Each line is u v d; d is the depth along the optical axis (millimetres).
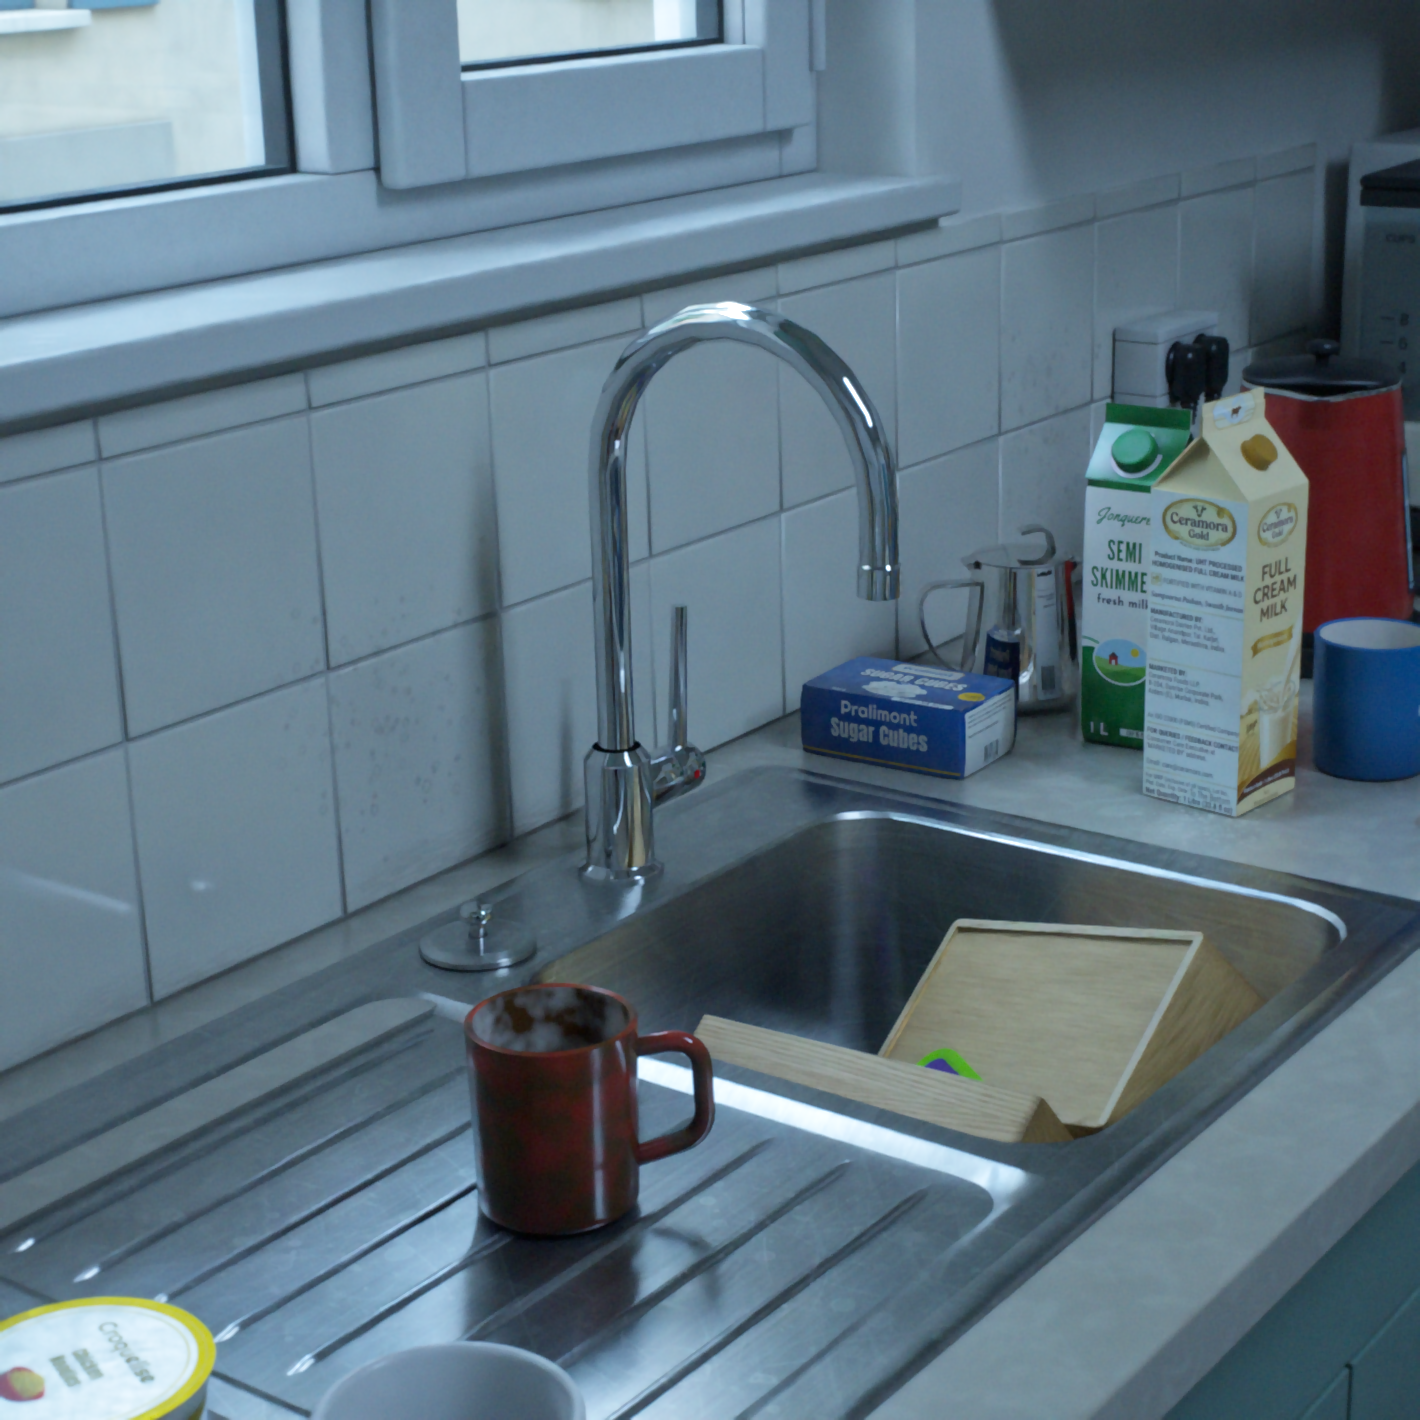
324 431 1484
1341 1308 1380
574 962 1512
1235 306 2412
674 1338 1115
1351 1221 1256
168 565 1405
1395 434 1966
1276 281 2475
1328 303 2595
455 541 1589
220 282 1514
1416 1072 1333
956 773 1773
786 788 1760
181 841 1445
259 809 1491
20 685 1337
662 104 1793
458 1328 1127
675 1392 1076
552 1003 1240
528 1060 1167
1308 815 1694
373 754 1561
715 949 1623
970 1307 1118
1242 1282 1156
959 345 2028
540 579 1661
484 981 1464
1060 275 2138
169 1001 1454
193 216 1499
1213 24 2298
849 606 1961
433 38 1602
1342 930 1510
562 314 1636
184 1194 1248
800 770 1790
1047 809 1716
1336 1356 1385
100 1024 1419
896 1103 1382
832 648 1951
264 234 1545
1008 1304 1128
